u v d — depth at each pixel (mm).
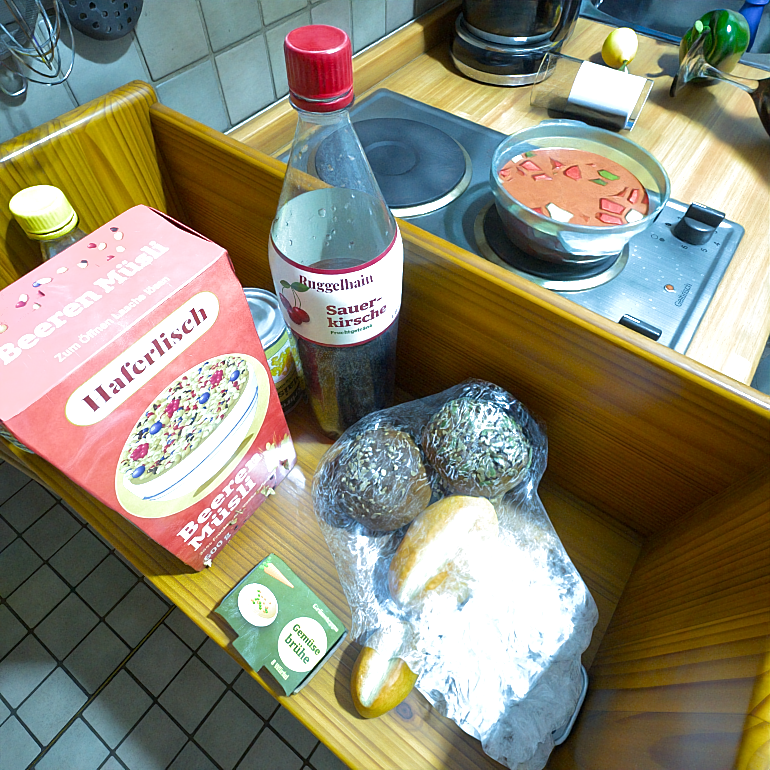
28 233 372
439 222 540
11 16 360
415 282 375
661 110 682
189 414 284
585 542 425
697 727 211
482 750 344
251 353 307
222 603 374
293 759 971
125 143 432
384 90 688
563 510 440
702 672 232
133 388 238
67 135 392
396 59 716
